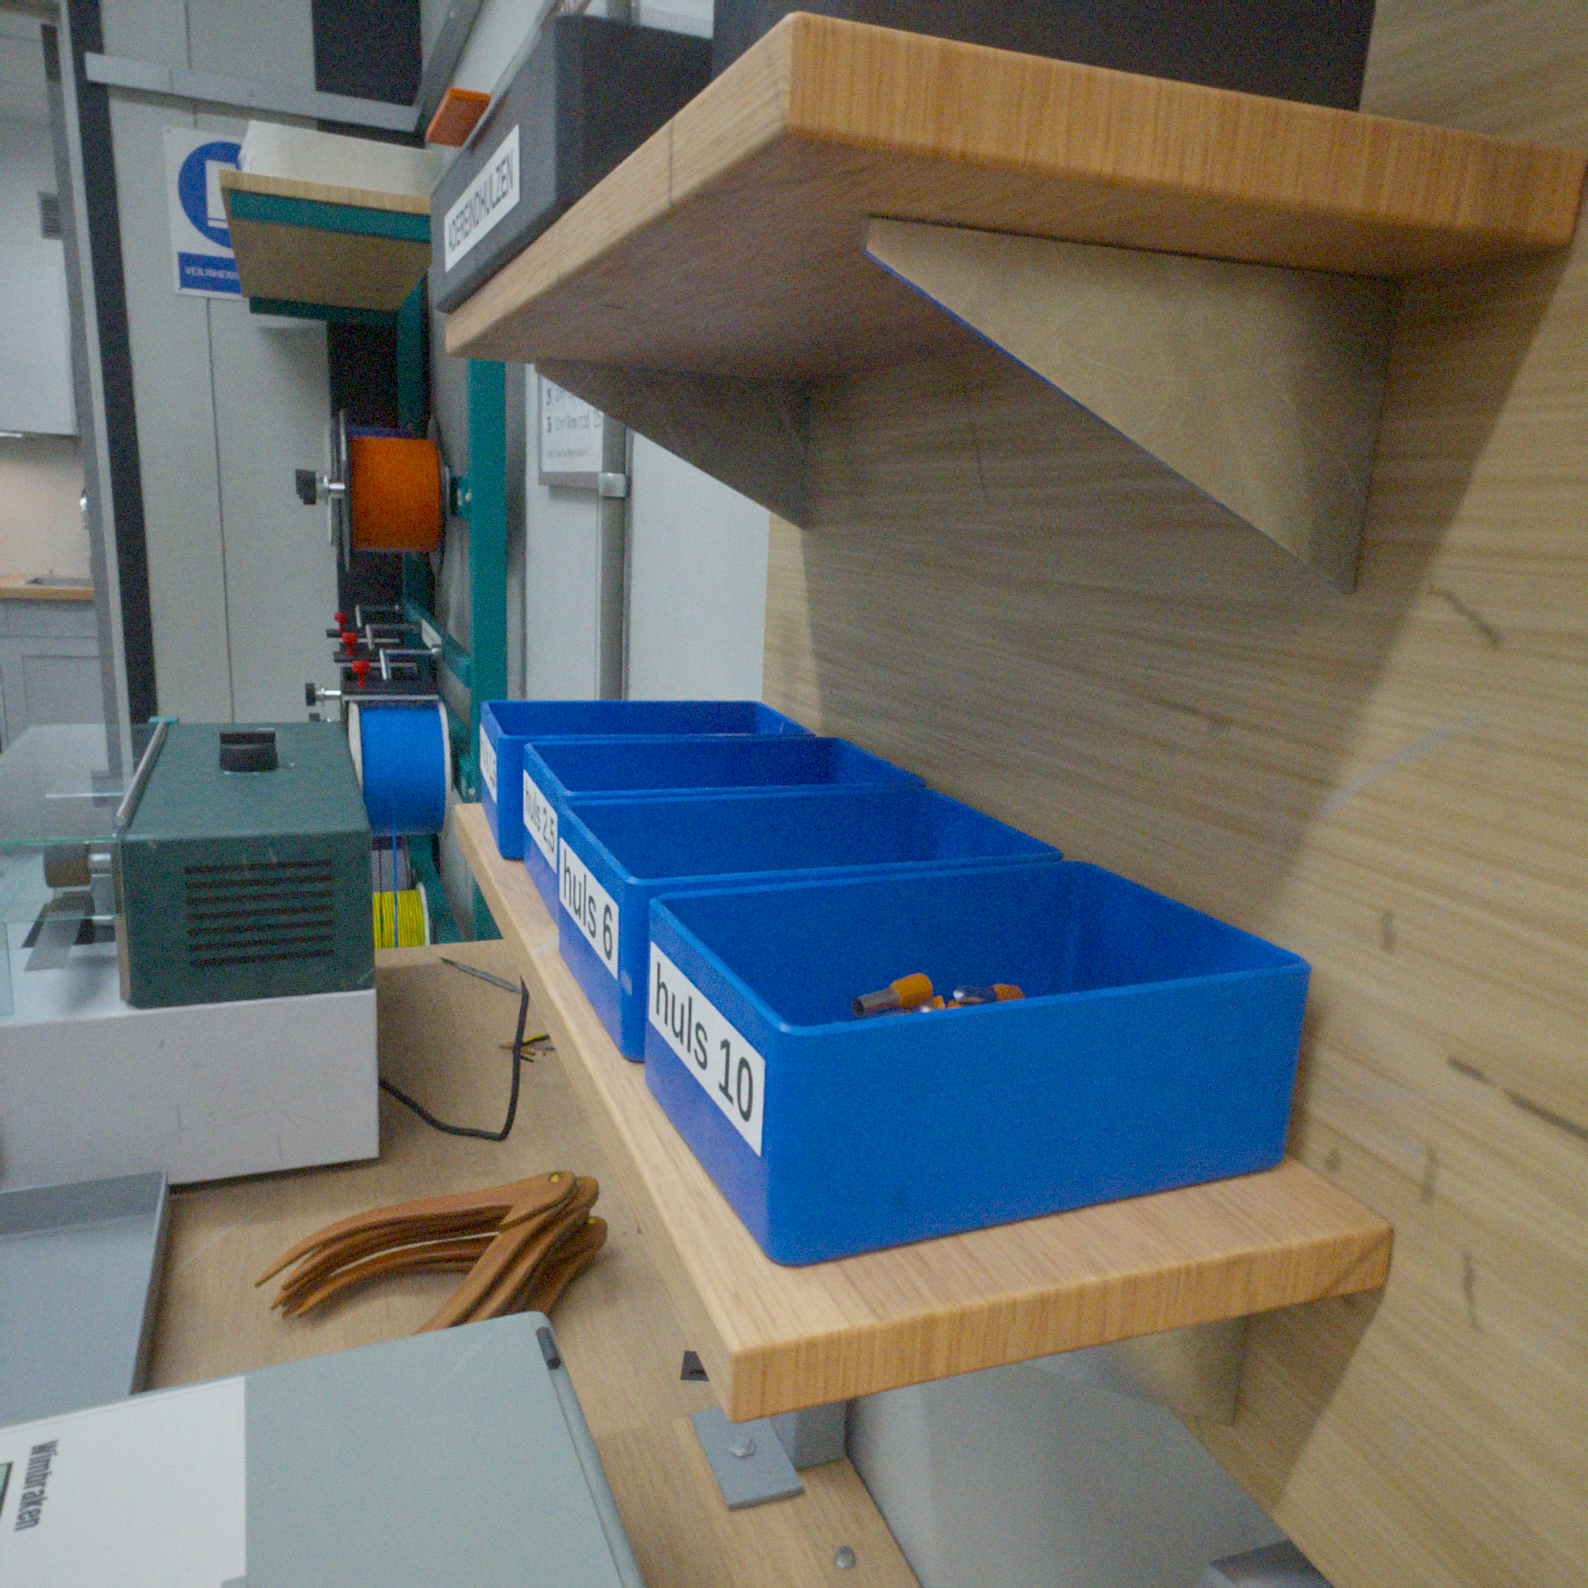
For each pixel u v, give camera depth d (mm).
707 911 321
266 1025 1011
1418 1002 276
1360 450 279
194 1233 977
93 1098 979
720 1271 252
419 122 2273
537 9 1370
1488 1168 262
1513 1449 260
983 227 238
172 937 971
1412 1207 280
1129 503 362
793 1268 254
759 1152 253
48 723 5077
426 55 2278
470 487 1546
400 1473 529
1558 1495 252
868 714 530
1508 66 250
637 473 1073
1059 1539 522
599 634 1228
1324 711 297
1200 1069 283
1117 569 368
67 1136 979
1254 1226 278
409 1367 591
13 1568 485
